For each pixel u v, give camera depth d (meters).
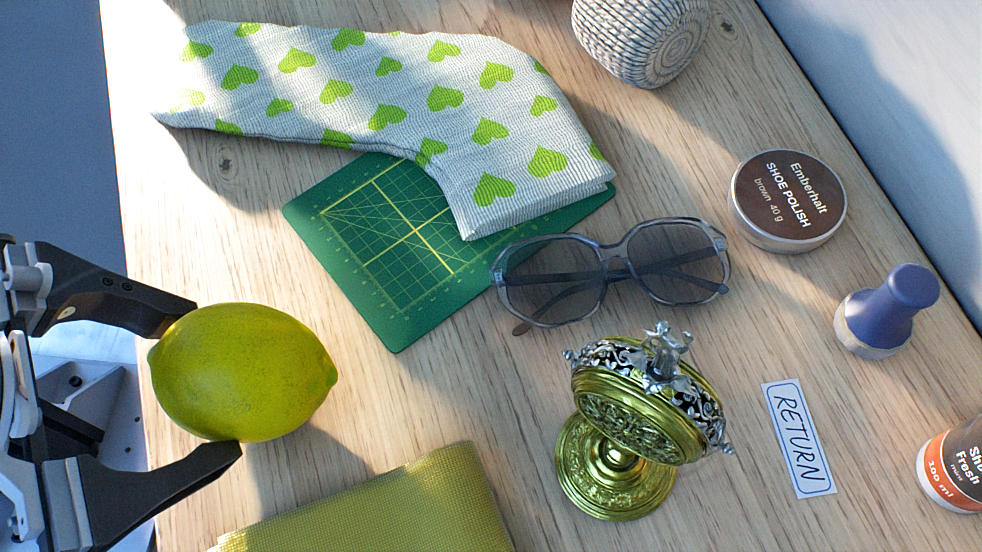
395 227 0.473
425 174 0.490
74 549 0.296
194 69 0.522
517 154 0.475
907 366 0.422
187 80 0.518
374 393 0.427
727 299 0.445
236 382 0.359
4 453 0.305
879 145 0.473
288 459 0.411
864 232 0.461
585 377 0.295
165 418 0.425
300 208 0.482
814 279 0.448
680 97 0.515
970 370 0.419
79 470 0.314
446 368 0.432
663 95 0.516
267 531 0.382
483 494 0.382
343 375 0.432
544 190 0.462
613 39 0.471
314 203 0.483
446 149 0.479
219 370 0.359
